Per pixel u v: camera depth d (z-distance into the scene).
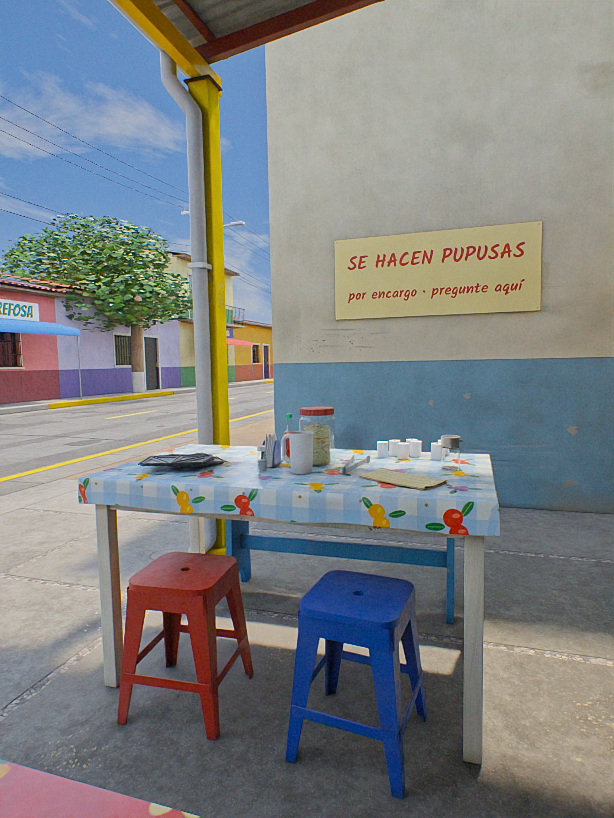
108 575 1.731
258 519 1.552
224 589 1.642
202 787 1.342
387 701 1.309
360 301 4.013
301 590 2.491
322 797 1.303
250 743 1.494
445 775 1.365
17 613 2.314
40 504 4.155
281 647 1.995
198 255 2.611
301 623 1.402
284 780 1.359
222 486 1.534
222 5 2.460
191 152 2.571
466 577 1.366
